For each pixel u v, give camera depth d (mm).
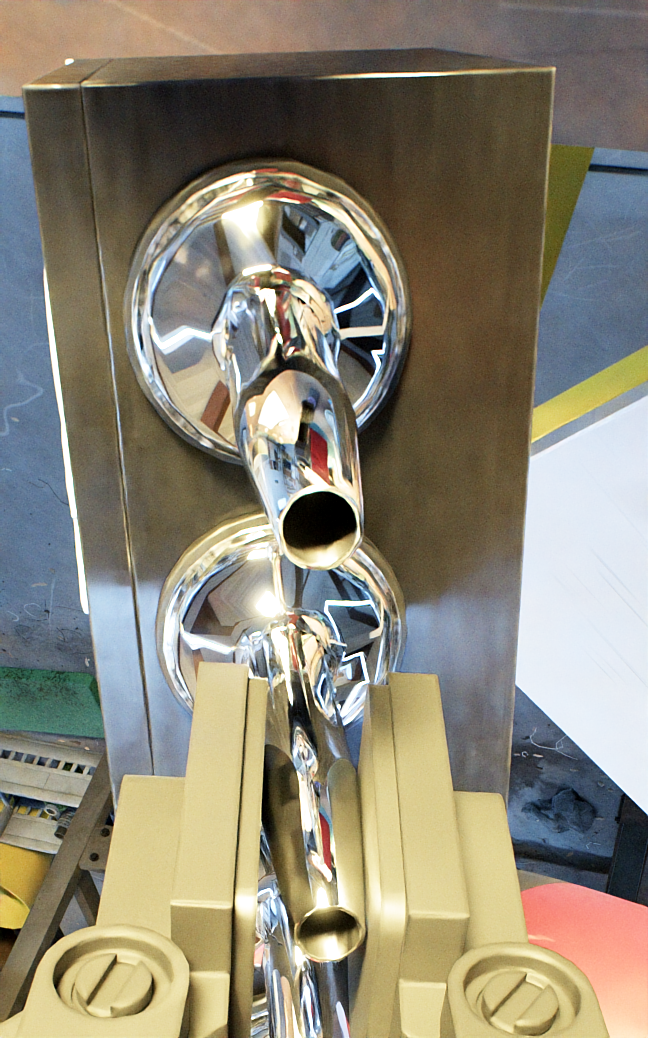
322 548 104
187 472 166
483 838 129
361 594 169
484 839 129
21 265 1620
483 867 126
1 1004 2064
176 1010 102
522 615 769
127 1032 100
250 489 168
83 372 159
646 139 436
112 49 463
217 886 109
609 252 1386
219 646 170
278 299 140
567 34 416
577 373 1521
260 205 143
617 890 2079
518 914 121
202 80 143
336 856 125
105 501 168
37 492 1960
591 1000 106
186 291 147
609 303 1435
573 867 2393
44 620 2225
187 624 170
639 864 2099
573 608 752
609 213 1351
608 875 2294
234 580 167
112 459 165
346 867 124
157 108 144
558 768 2159
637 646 763
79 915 3200
